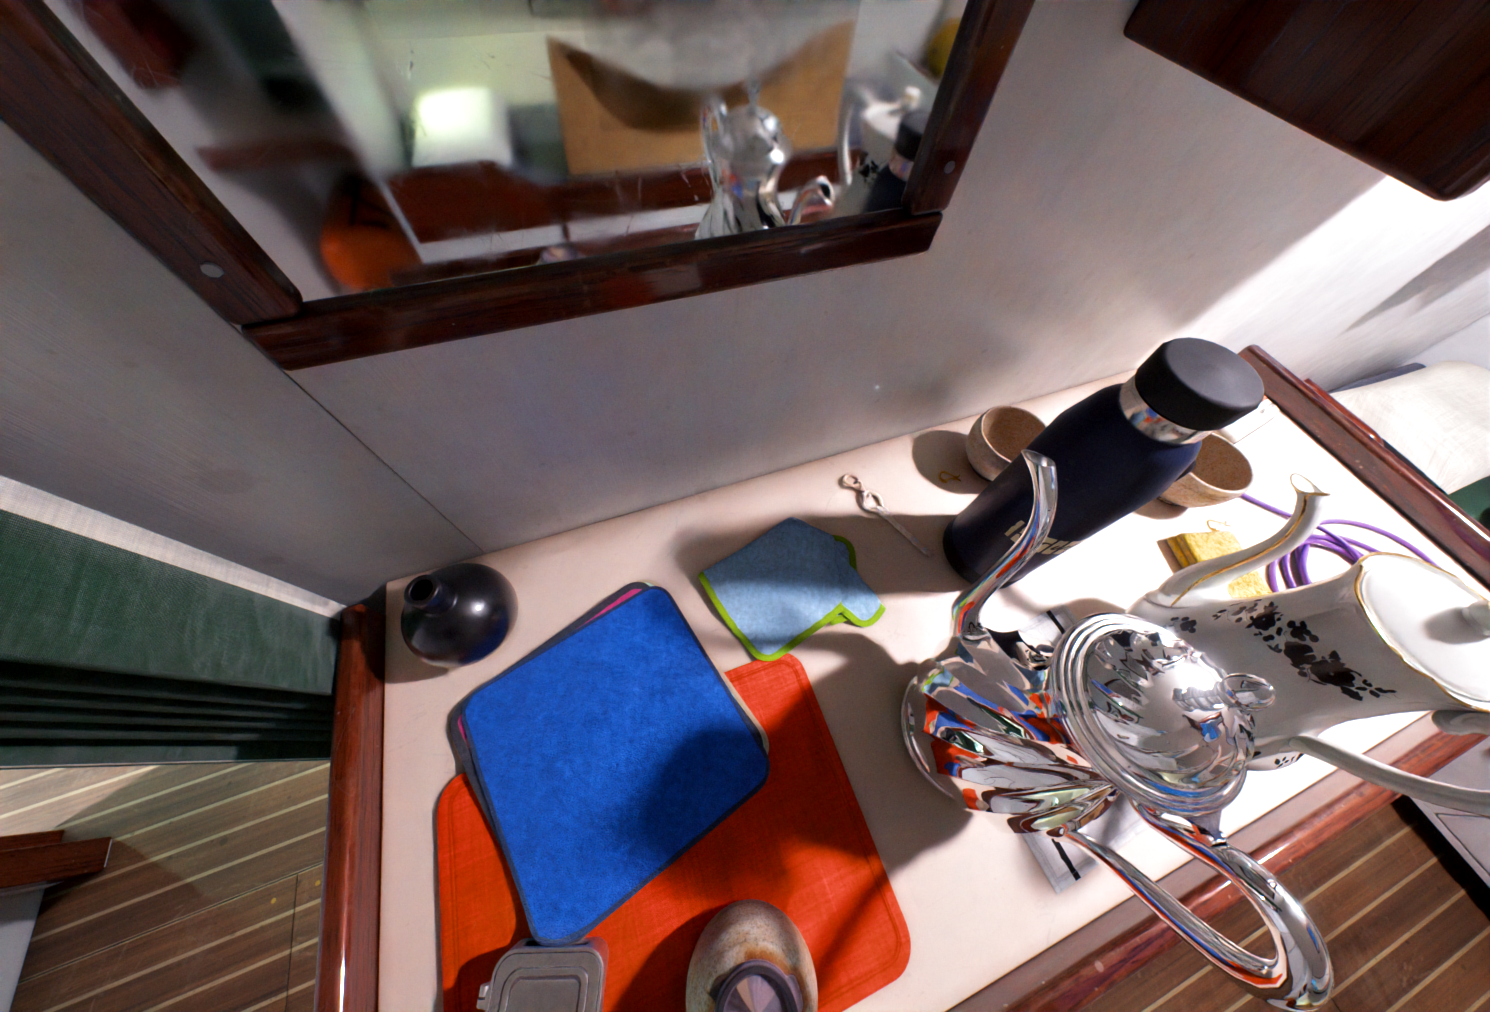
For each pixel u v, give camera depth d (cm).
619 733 40.4
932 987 34.3
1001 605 49.5
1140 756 22.2
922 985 34.3
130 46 14.9
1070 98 29.0
